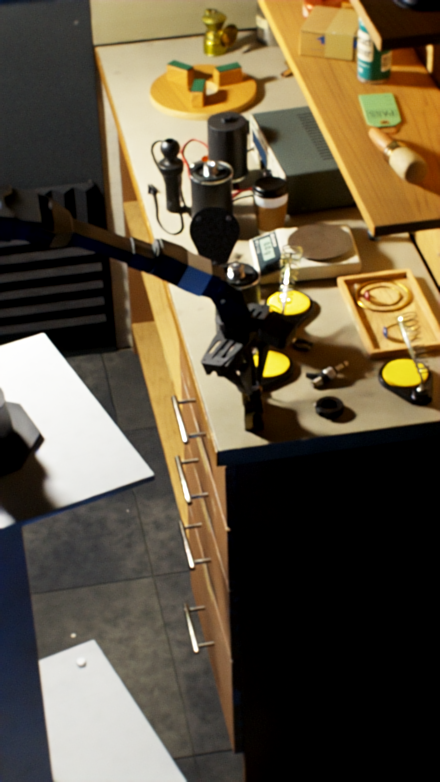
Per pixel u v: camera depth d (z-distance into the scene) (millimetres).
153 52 3796
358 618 3009
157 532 3794
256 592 2926
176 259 2568
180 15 3822
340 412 2759
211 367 2634
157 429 4080
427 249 3089
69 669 3461
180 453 3861
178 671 3466
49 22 3775
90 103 3910
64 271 4126
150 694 3419
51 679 3441
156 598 3631
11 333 4198
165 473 3952
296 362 2881
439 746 3255
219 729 3343
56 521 3832
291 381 2839
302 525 2853
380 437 2747
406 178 2611
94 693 3409
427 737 3233
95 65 3872
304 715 3134
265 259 3085
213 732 3338
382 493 2842
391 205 2585
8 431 2711
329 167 3198
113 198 4086
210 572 3145
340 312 2992
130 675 3461
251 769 3196
